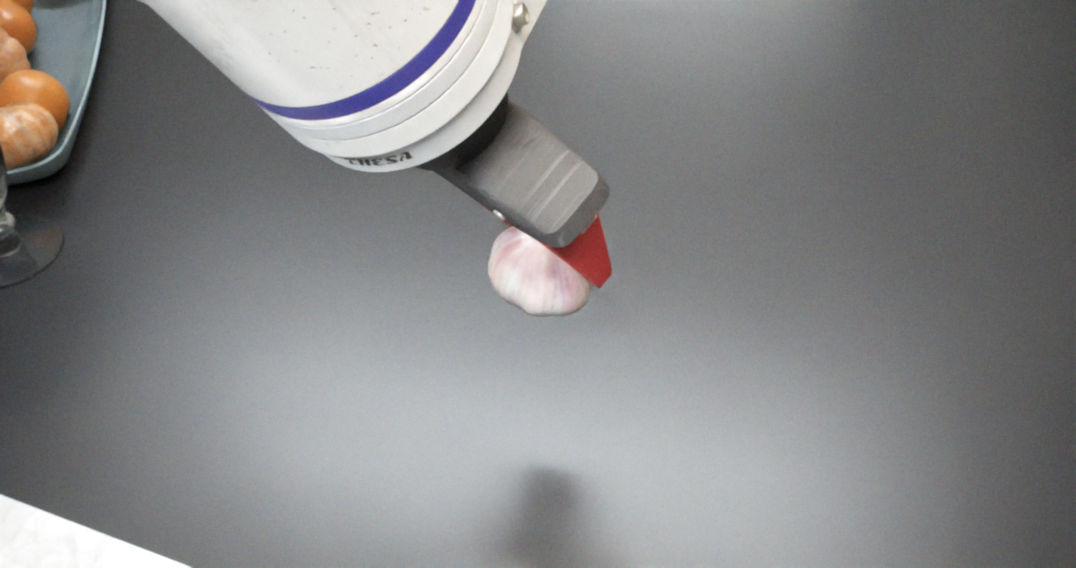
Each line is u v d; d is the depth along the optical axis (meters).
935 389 0.631
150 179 0.786
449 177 0.440
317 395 0.642
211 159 0.800
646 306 0.684
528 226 0.416
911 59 0.861
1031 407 0.620
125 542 0.577
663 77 0.854
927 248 0.712
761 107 0.824
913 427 0.613
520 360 0.656
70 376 0.658
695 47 0.882
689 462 0.601
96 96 0.860
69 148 0.788
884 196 0.749
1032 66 0.850
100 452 0.618
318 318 0.685
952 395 0.628
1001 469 0.592
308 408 0.636
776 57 0.869
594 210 0.419
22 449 0.621
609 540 0.569
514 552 0.565
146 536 0.579
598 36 0.897
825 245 0.717
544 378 0.646
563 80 0.856
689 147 0.793
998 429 0.610
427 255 0.722
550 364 0.653
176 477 0.605
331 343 0.670
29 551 0.574
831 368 0.644
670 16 0.915
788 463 0.599
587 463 0.603
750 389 0.635
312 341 0.672
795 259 0.709
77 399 0.646
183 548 0.573
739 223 0.735
